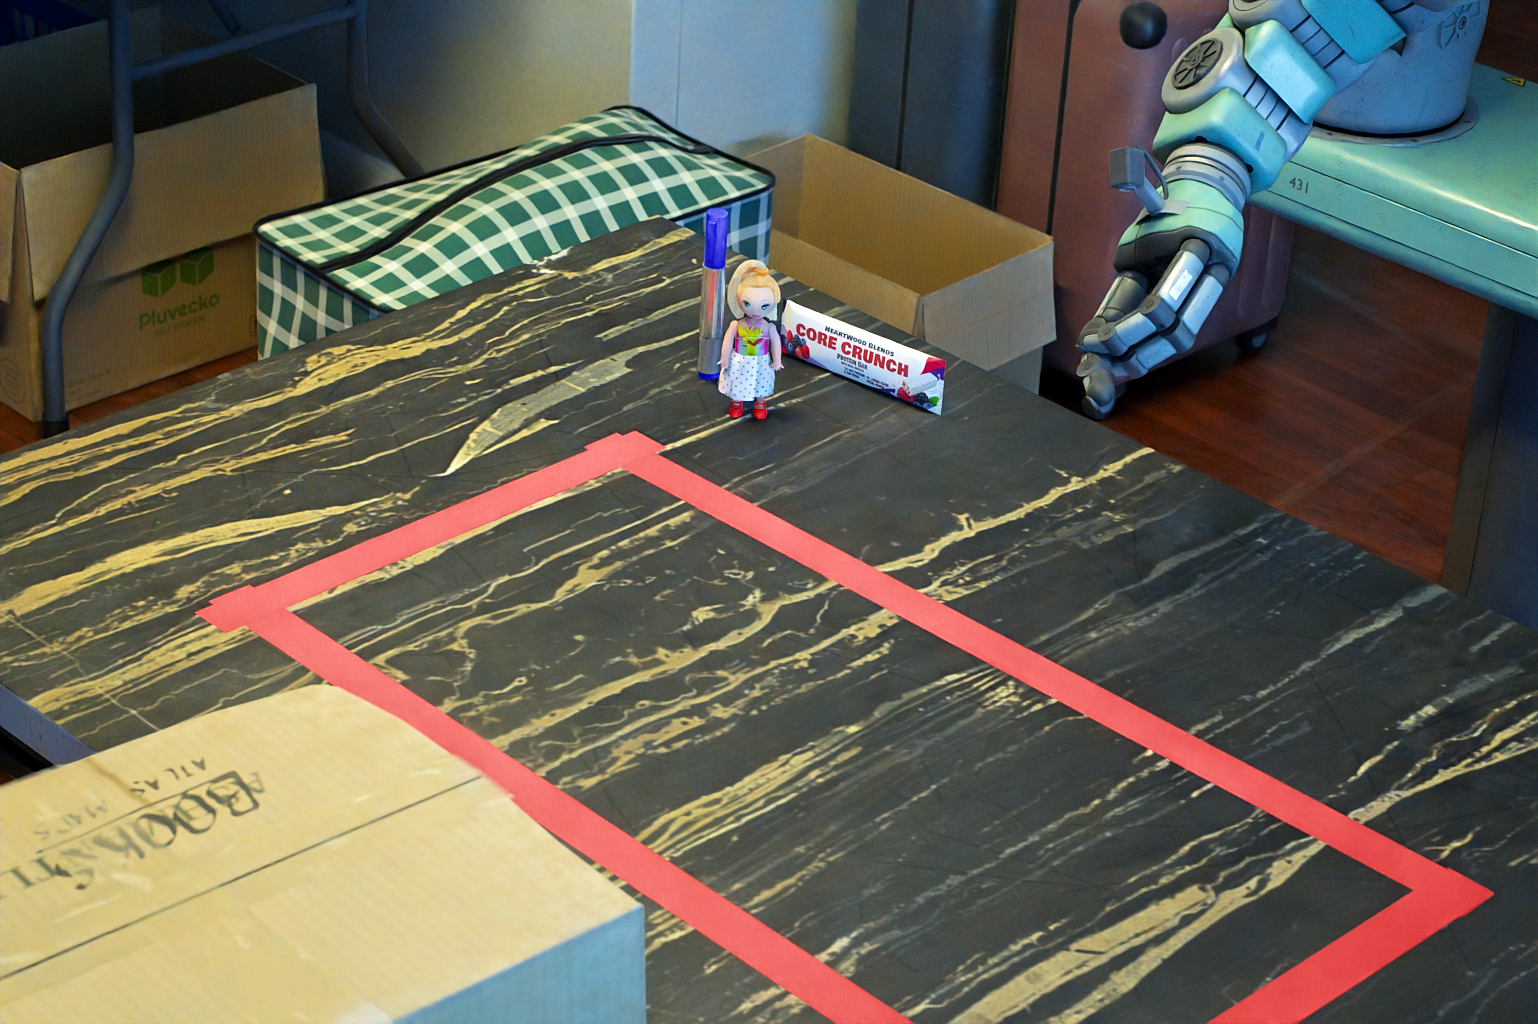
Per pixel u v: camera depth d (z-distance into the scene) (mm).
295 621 2199
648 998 1876
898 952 1925
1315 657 2228
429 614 2216
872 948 1927
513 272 2668
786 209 4207
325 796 1621
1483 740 2152
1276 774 2105
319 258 3494
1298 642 2244
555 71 4086
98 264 3930
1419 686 2204
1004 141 4059
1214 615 2268
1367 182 2650
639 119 3829
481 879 1571
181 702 2109
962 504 2382
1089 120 3935
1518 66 5214
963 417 2496
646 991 1881
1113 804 2066
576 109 4080
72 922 1525
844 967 1910
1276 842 2040
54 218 3867
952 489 2400
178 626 2186
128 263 3960
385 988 1495
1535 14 5415
